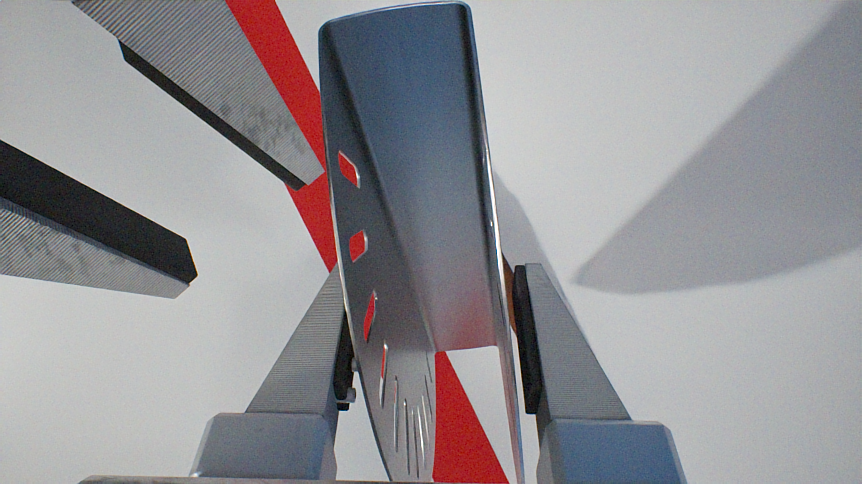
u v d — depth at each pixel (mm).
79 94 266
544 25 262
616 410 91
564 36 263
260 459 84
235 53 65
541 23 262
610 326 280
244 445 85
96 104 266
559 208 273
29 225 67
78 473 289
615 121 268
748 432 287
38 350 281
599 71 265
